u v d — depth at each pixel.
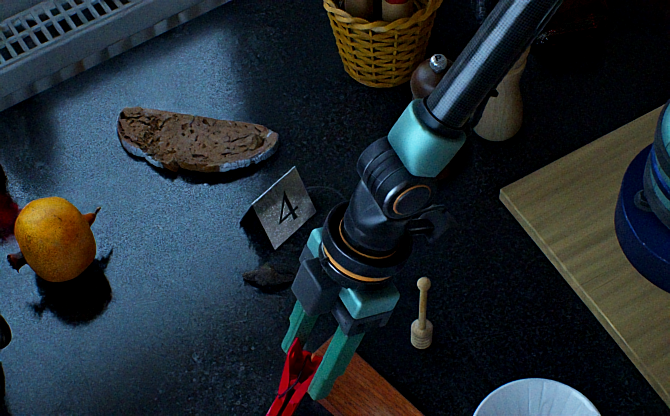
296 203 1.261
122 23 1.529
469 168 1.306
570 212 1.246
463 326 1.198
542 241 1.229
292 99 1.371
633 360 1.160
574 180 1.269
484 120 1.304
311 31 1.428
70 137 1.354
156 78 1.397
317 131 1.343
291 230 1.265
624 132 1.302
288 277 1.228
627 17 1.420
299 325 1.049
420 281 1.100
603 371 1.163
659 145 1.109
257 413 1.154
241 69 1.399
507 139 1.326
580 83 1.366
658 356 1.149
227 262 1.252
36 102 1.385
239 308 1.220
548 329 1.192
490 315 1.203
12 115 1.376
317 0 1.456
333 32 1.363
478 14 1.432
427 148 0.864
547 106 1.350
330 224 0.951
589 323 1.193
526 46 0.843
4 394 1.176
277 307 1.219
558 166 1.280
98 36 1.522
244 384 1.172
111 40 1.539
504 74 0.857
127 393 1.172
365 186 0.921
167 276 1.245
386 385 1.147
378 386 1.146
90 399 1.170
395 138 0.880
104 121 1.364
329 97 1.370
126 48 1.566
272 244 1.253
